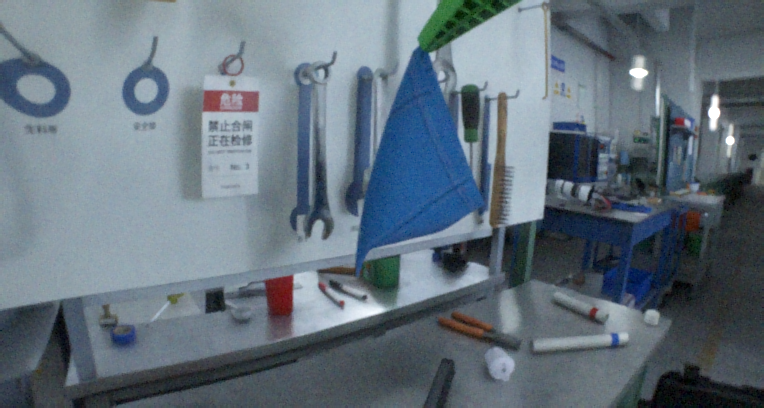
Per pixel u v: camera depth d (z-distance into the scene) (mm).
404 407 510
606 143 5375
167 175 434
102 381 534
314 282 1093
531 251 1017
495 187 771
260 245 530
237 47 460
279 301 860
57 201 350
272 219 535
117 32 359
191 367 643
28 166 327
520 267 1025
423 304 1005
